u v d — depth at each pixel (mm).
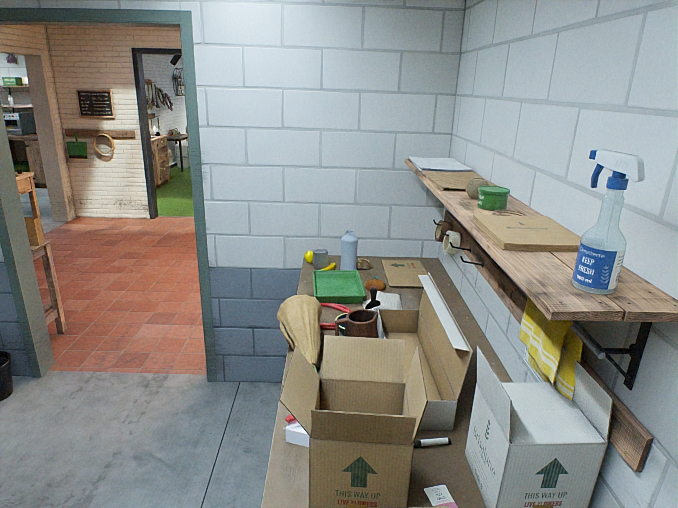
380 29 2304
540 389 1155
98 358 3225
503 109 1742
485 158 1936
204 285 2771
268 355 2958
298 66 2361
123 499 2139
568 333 1098
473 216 1303
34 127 8134
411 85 2398
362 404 1196
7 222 2634
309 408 1035
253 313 2851
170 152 9365
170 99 10172
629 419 938
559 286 881
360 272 2468
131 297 4146
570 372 1106
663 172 888
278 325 2882
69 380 2974
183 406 2778
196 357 3279
